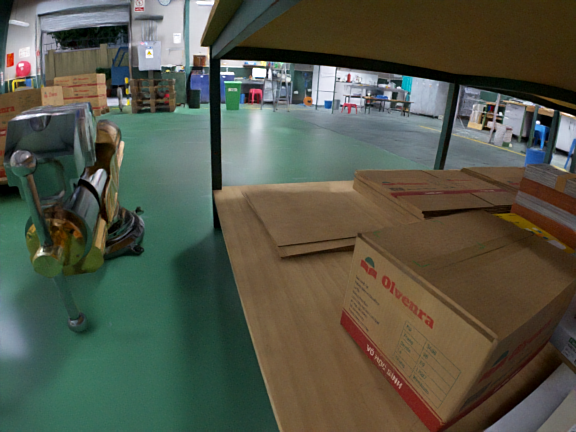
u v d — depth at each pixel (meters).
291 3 0.287
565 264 0.393
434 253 0.425
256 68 9.143
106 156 0.997
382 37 0.678
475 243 0.457
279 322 0.557
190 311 0.813
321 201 1.095
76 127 0.623
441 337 0.332
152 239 1.173
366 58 1.174
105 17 7.391
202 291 0.898
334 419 0.378
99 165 0.957
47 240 0.568
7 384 0.497
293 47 1.010
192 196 1.628
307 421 0.376
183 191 1.696
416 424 0.364
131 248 1.052
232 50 1.030
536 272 0.376
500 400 0.378
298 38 0.807
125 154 2.504
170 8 7.866
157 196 1.608
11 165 0.468
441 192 1.063
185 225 1.302
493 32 0.428
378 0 0.387
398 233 0.483
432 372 0.346
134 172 2.012
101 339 0.688
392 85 8.056
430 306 0.346
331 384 0.433
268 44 0.961
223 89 8.683
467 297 0.329
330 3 0.432
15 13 6.313
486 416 0.357
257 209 1.002
